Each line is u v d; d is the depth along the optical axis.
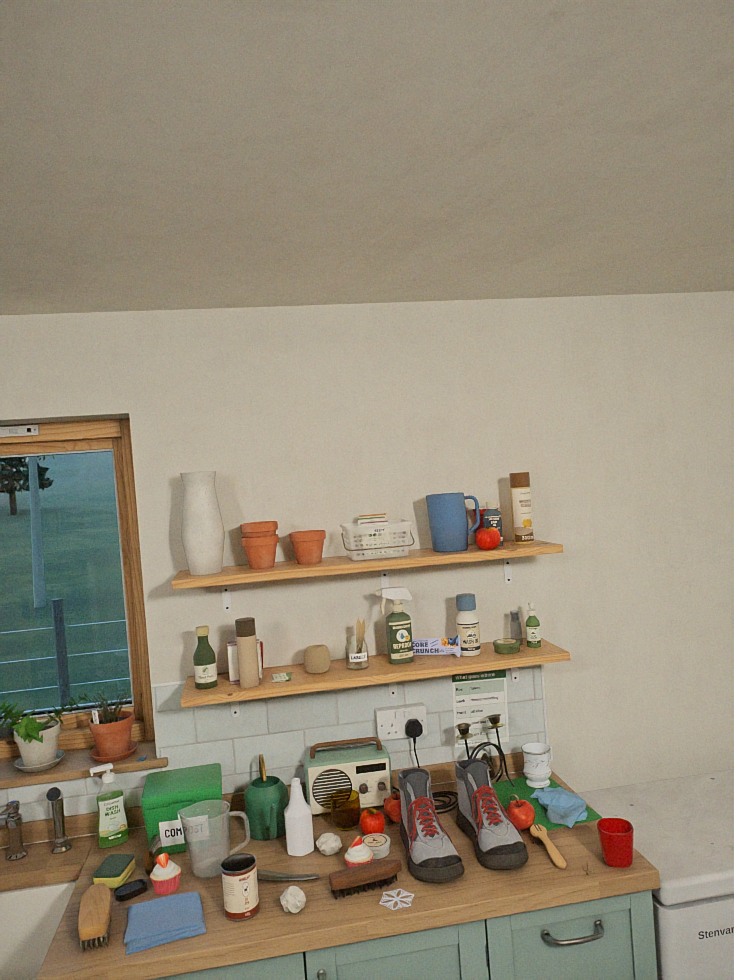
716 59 0.938
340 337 2.129
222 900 1.650
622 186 1.356
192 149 1.082
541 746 2.150
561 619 2.254
